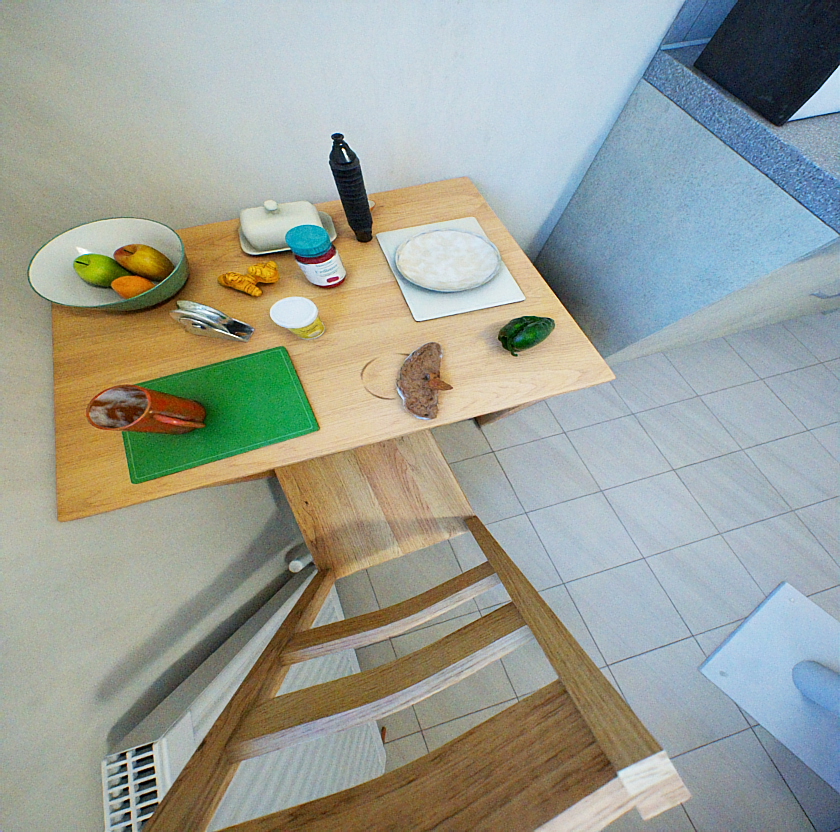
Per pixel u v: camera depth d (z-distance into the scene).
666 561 1.022
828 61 0.368
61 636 0.361
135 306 0.458
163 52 0.368
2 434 0.389
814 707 0.879
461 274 0.520
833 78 0.382
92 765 0.340
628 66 0.520
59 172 0.458
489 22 0.419
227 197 0.561
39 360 0.469
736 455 1.146
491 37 0.435
